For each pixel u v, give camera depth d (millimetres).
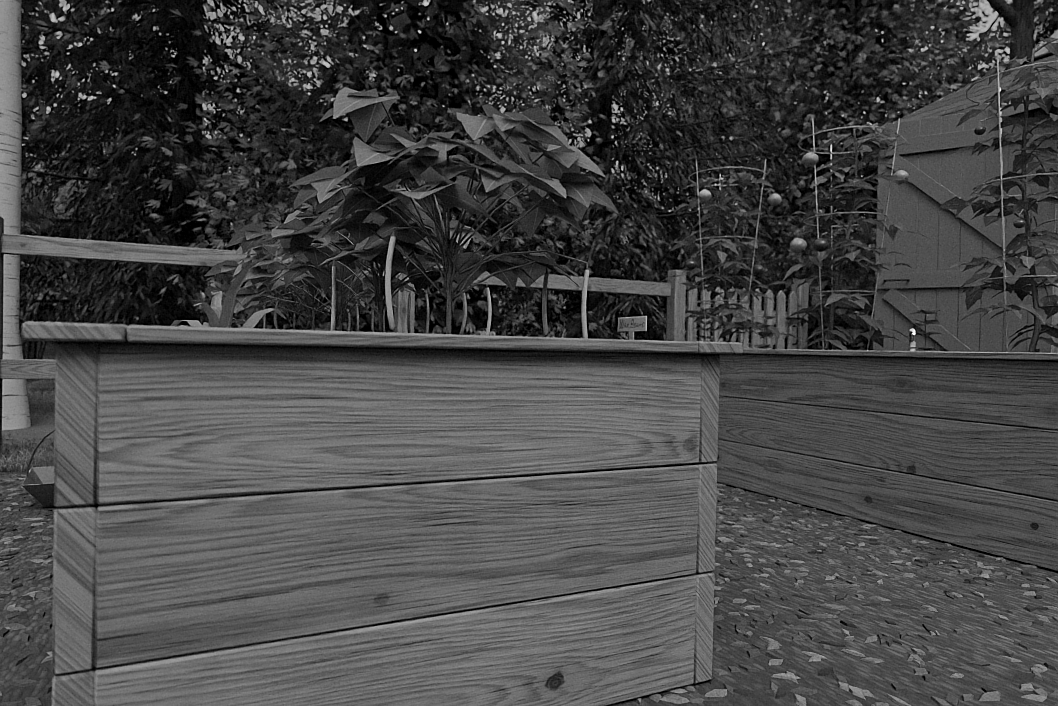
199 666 801
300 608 849
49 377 3090
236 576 816
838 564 1805
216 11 9511
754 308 4944
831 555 1884
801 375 2501
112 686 763
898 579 1694
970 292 2359
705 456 1124
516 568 978
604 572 1044
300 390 844
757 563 1799
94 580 755
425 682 923
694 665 1127
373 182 1149
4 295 4122
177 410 785
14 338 4178
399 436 899
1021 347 4002
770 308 5012
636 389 1062
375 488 889
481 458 951
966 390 1976
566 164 1034
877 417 2227
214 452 803
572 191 1103
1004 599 1569
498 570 966
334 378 861
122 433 762
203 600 801
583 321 1201
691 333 4699
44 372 3082
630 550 1064
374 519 887
